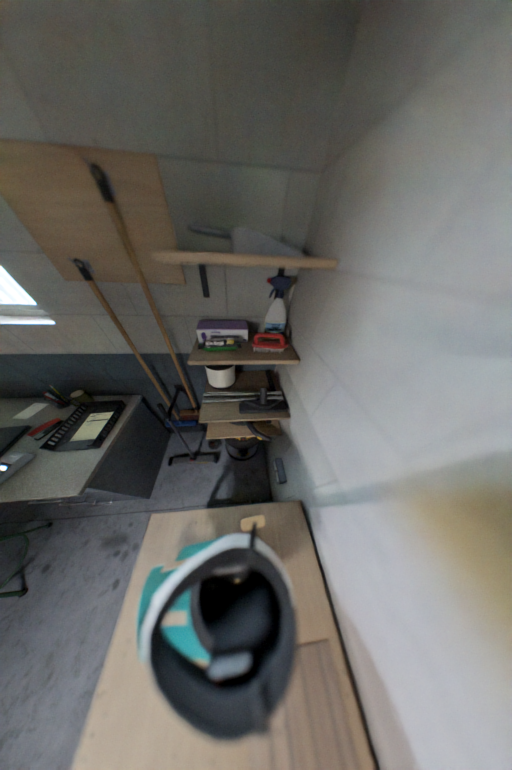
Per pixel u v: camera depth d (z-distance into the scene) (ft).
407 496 0.172
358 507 0.994
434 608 0.615
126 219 1.571
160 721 1.068
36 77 1.076
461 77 0.571
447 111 0.610
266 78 1.132
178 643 1.136
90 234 1.633
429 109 0.664
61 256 1.746
